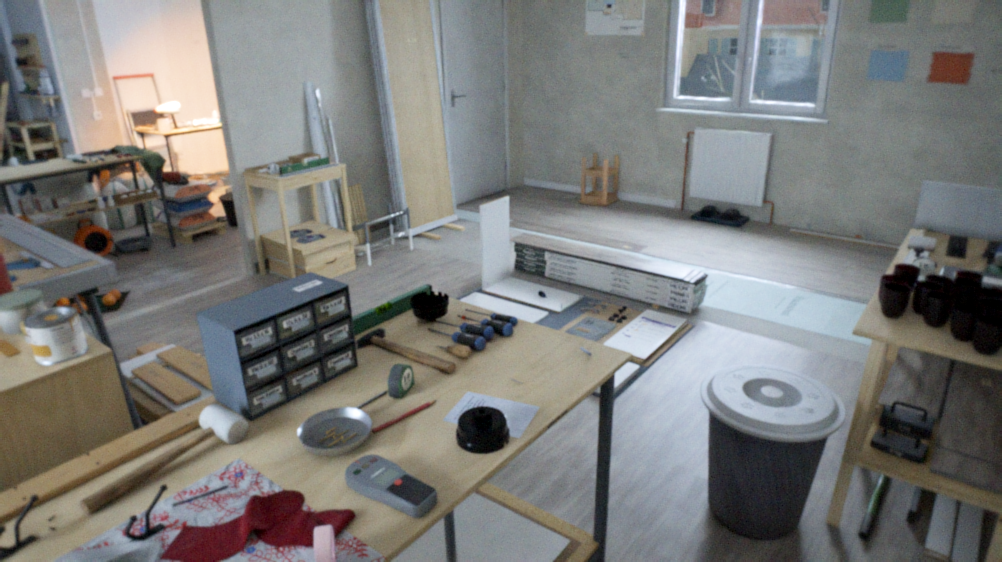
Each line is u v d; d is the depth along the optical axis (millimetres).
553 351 1676
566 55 6240
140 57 7047
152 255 5104
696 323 3745
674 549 2146
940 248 2643
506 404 1448
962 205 2728
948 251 2595
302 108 4657
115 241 5474
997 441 2140
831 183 5125
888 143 4792
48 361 1314
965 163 4528
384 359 1656
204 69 7642
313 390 1521
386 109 5002
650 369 3265
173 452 1255
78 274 2169
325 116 4829
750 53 5261
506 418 1319
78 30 6515
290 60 4497
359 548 1054
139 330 3819
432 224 5501
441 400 1469
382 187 5431
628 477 2496
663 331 3569
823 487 2408
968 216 2735
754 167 5367
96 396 1372
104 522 1117
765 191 5468
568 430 2794
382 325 1844
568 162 6601
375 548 1054
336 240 4502
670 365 3298
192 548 1054
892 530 2191
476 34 5941
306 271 4362
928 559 2065
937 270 2415
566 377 1552
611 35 5893
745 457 2045
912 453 2069
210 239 5460
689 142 5750
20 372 1288
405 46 5023
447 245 5164
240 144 4337
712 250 4900
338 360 1571
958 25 4311
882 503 2316
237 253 5100
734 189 5529
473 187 6377
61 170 4488
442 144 5484
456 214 5719
